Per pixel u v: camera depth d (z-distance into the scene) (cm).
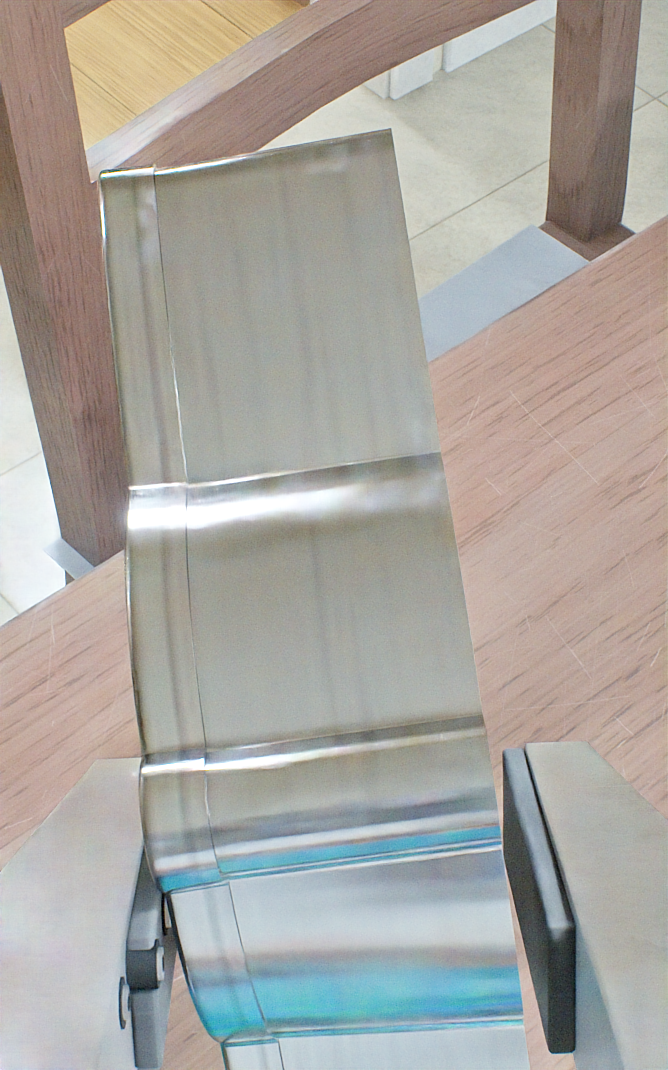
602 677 56.6
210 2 205.4
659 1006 11.8
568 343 65.8
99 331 85.9
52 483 94.0
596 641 57.4
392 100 194.9
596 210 111.8
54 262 81.5
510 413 63.6
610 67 104.8
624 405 63.9
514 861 15.4
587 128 107.5
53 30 74.6
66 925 13.2
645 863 13.8
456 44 195.6
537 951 13.9
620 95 107.1
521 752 16.1
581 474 61.9
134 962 13.1
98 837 14.6
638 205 184.9
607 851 14.0
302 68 89.2
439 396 64.0
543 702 55.9
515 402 63.9
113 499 93.1
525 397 64.1
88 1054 11.5
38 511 157.7
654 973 12.2
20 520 157.0
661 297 67.5
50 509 157.9
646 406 63.9
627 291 67.6
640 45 202.0
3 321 172.4
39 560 154.3
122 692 55.8
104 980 12.4
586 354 65.5
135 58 198.6
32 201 78.6
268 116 89.2
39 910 13.4
